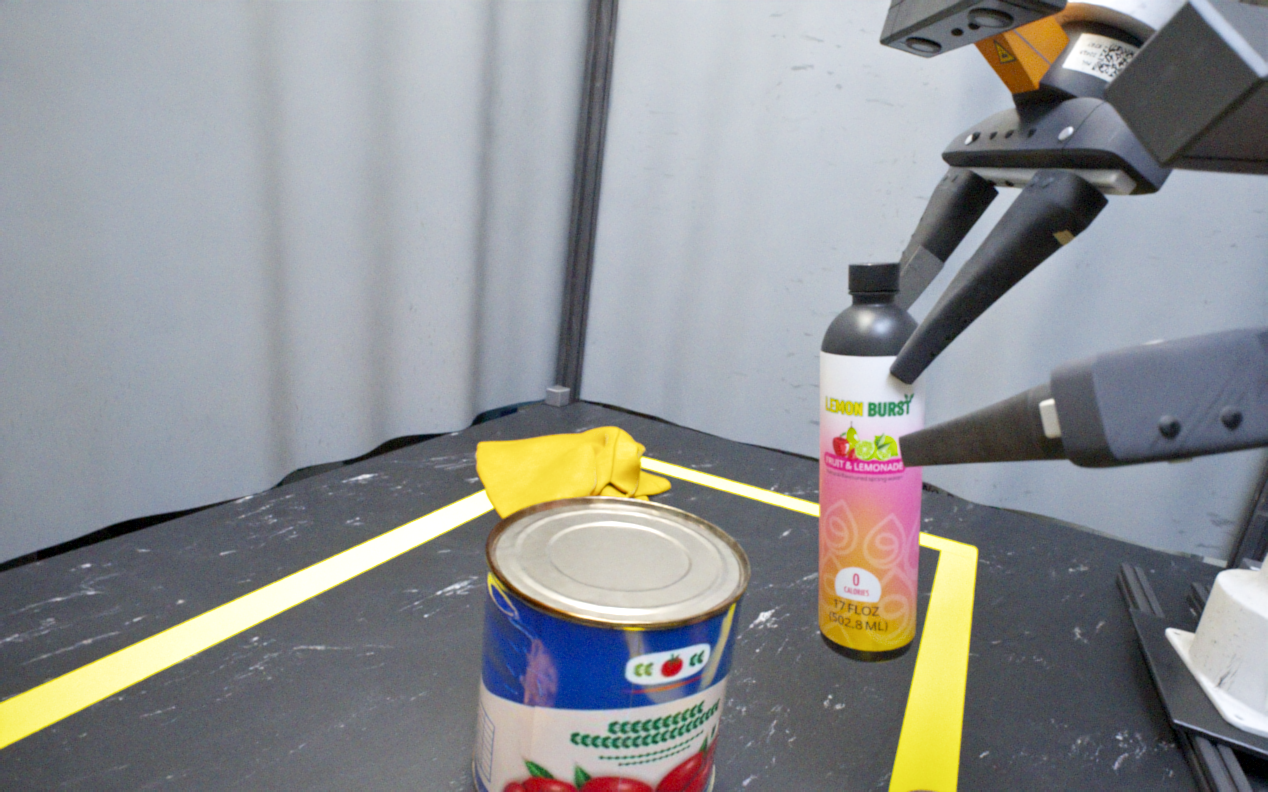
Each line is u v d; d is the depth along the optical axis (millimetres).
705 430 1103
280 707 427
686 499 830
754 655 546
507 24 906
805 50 938
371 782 384
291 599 533
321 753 398
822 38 928
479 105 858
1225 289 809
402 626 520
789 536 768
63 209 525
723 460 984
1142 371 179
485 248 961
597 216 1114
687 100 1033
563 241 1106
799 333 1023
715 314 1064
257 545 601
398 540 642
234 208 615
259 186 634
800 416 1049
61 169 520
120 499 606
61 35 506
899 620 372
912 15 328
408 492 744
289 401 732
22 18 486
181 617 497
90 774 370
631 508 447
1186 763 494
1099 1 295
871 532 359
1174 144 171
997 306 917
